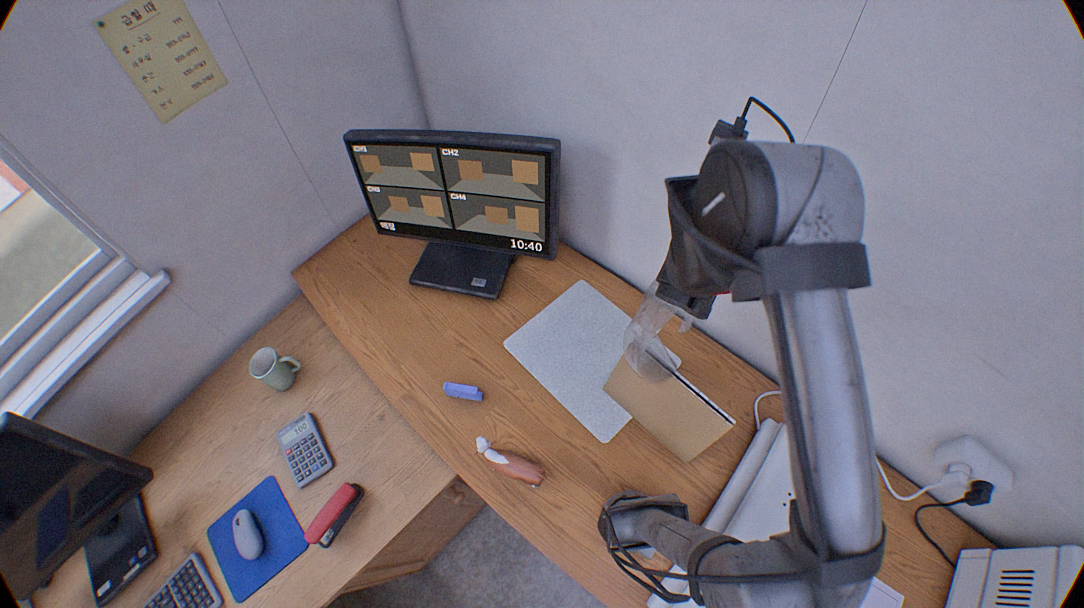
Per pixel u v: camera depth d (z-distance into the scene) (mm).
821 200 139
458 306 826
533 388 716
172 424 732
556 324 790
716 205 168
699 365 726
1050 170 196
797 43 320
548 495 605
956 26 198
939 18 205
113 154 436
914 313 401
